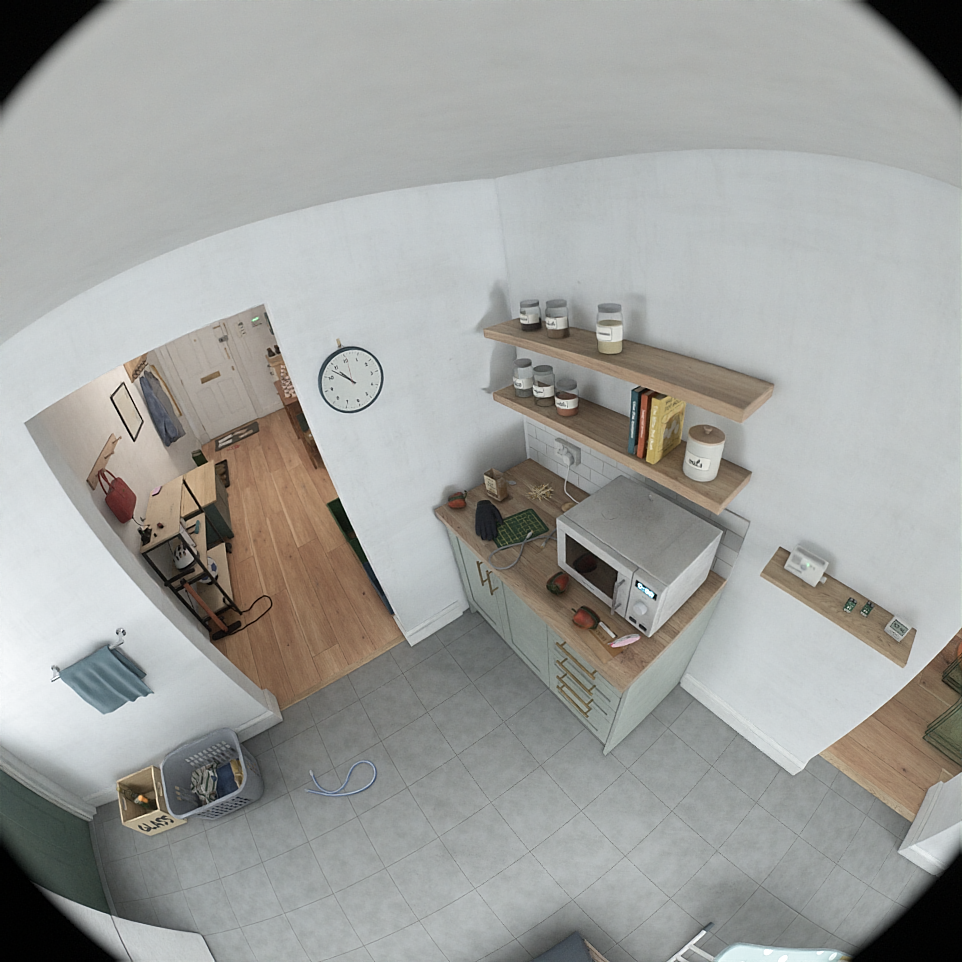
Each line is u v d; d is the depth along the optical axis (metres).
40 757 1.033
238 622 2.586
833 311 0.710
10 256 0.219
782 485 1.029
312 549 3.174
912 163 0.323
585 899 1.116
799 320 0.795
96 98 0.099
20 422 0.787
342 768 1.736
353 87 0.263
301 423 4.498
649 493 1.419
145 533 2.140
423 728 1.901
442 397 1.751
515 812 1.497
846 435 0.803
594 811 1.443
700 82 0.288
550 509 1.832
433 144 0.599
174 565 2.459
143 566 2.041
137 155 0.217
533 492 1.949
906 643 0.712
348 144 0.471
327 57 0.190
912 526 0.699
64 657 1.091
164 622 1.365
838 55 0.121
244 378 5.379
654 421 1.129
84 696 1.119
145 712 1.425
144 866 1.094
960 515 0.565
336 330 1.358
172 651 1.429
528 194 1.325
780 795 1.253
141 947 0.424
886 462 0.726
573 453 1.794
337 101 0.288
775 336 0.871
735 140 0.592
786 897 0.831
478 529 1.765
